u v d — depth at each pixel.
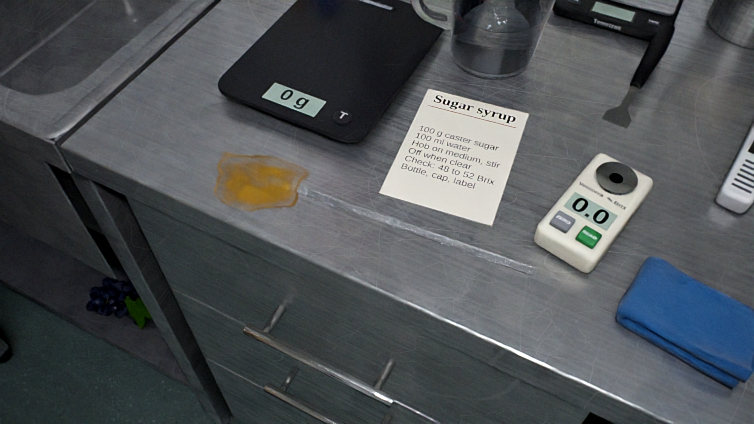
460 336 0.517
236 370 0.941
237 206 0.581
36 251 1.394
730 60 0.700
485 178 0.598
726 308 0.499
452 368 0.590
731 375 0.470
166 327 1.000
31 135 0.642
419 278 0.535
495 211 0.575
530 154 0.618
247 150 0.622
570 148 0.622
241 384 0.984
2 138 0.687
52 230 0.862
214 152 0.621
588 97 0.665
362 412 0.805
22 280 1.350
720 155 0.616
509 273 0.538
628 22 0.716
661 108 0.655
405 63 0.671
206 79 0.684
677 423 0.461
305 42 0.692
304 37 0.698
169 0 1.242
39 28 1.153
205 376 1.174
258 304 0.708
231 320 0.790
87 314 1.301
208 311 0.807
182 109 0.657
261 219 0.572
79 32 1.184
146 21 1.203
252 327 0.660
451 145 0.624
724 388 0.477
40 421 1.372
